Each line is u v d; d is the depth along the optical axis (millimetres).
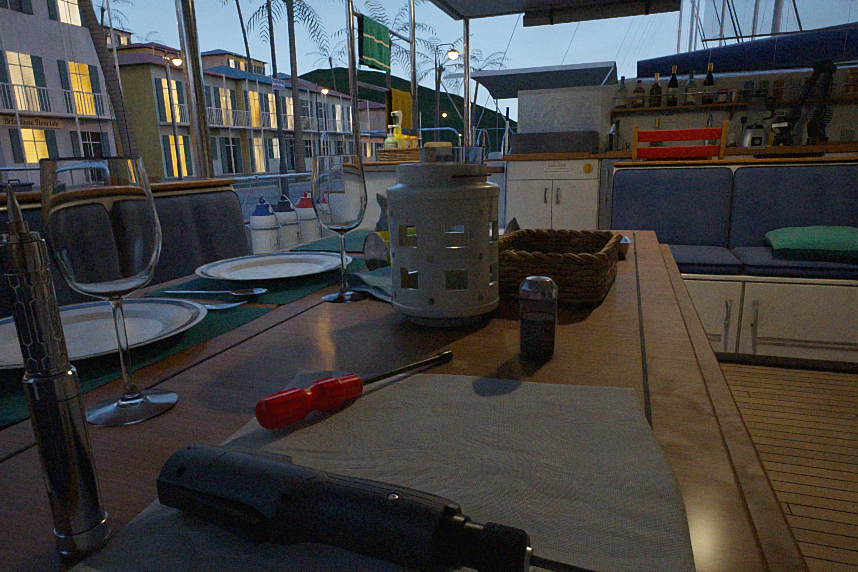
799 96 4180
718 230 2798
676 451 374
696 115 4420
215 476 301
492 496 329
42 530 312
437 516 260
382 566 276
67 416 277
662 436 394
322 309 751
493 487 338
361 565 277
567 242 945
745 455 430
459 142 5795
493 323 668
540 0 4426
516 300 766
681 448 378
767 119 4074
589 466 358
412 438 399
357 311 736
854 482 1609
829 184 2630
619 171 2933
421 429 412
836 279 2304
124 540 300
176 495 306
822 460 1723
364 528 268
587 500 323
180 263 1645
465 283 749
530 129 4844
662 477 343
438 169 612
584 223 4330
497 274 674
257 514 279
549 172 4327
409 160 2792
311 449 388
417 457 374
